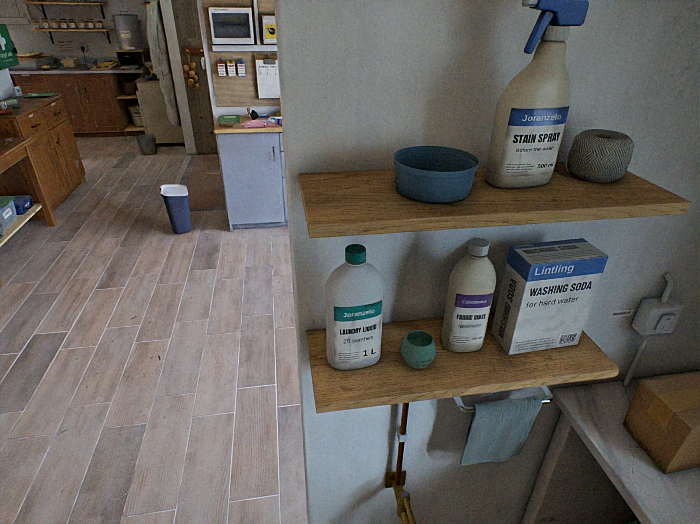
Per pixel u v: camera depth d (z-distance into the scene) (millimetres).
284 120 700
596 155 692
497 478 1305
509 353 852
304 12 628
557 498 1320
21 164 3671
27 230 3760
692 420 876
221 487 1827
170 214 3614
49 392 2247
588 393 1119
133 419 2111
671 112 800
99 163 5248
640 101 780
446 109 730
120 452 1959
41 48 6092
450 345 849
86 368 2394
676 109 799
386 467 1190
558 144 671
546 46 607
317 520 1262
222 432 2056
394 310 925
